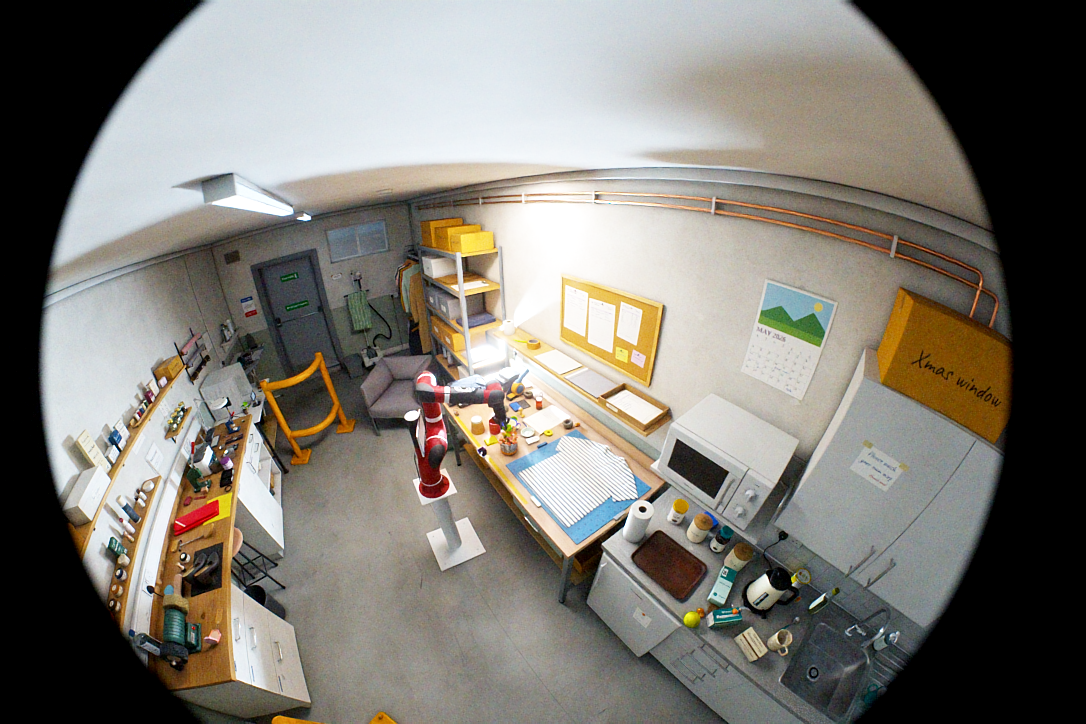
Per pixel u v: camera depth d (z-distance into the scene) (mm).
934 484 388
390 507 2624
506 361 3107
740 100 299
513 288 2628
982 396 274
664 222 1305
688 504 1586
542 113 492
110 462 778
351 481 2869
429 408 1827
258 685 746
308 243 3924
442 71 279
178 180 337
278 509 2255
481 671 1444
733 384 1255
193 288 2435
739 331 1166
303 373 2784
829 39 101
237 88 170
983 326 305
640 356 1683
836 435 662
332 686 1197
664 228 1317
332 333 4682
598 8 157
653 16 157
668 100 365
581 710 1200
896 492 495
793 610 912
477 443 2143
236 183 478
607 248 1653
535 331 2544
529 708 1229
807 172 628
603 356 1942
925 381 419
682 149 731
